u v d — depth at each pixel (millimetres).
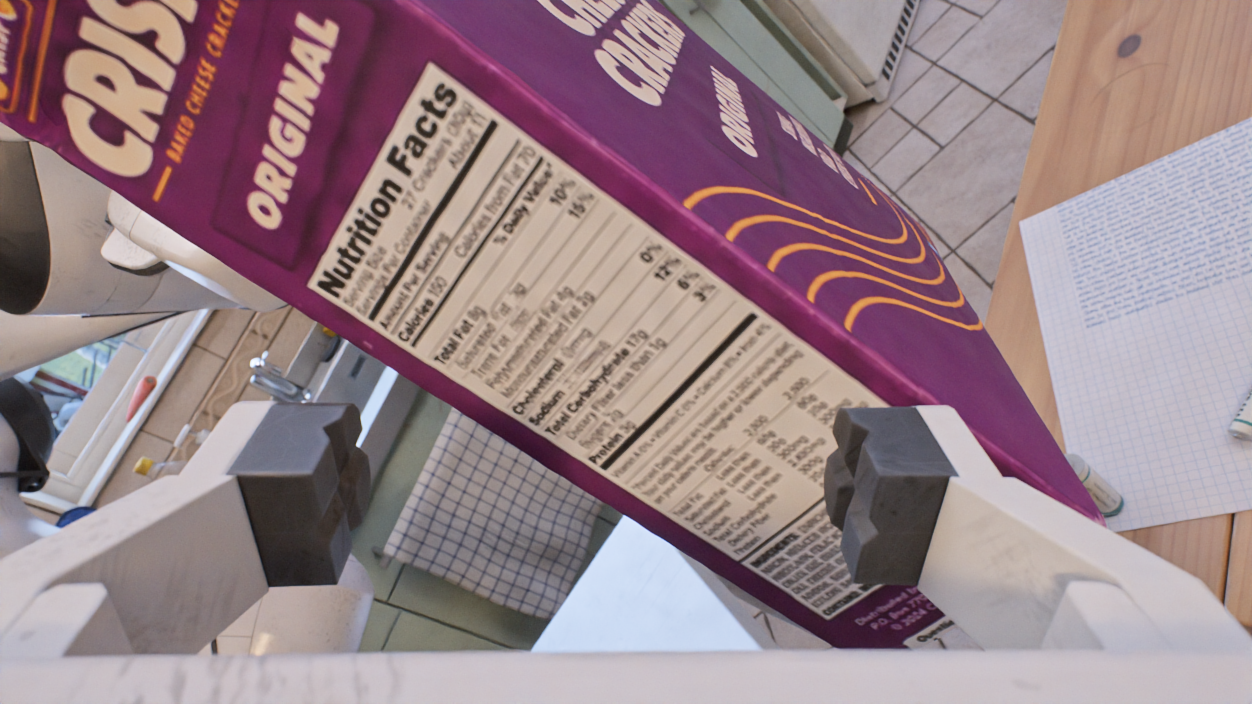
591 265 130
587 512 1474
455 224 129
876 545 95
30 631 66
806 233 154
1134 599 72
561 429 149
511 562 1377
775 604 168
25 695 53
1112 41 570
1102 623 70
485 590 1341
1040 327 497
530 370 142
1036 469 144
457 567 1313
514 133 119
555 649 894
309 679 54
